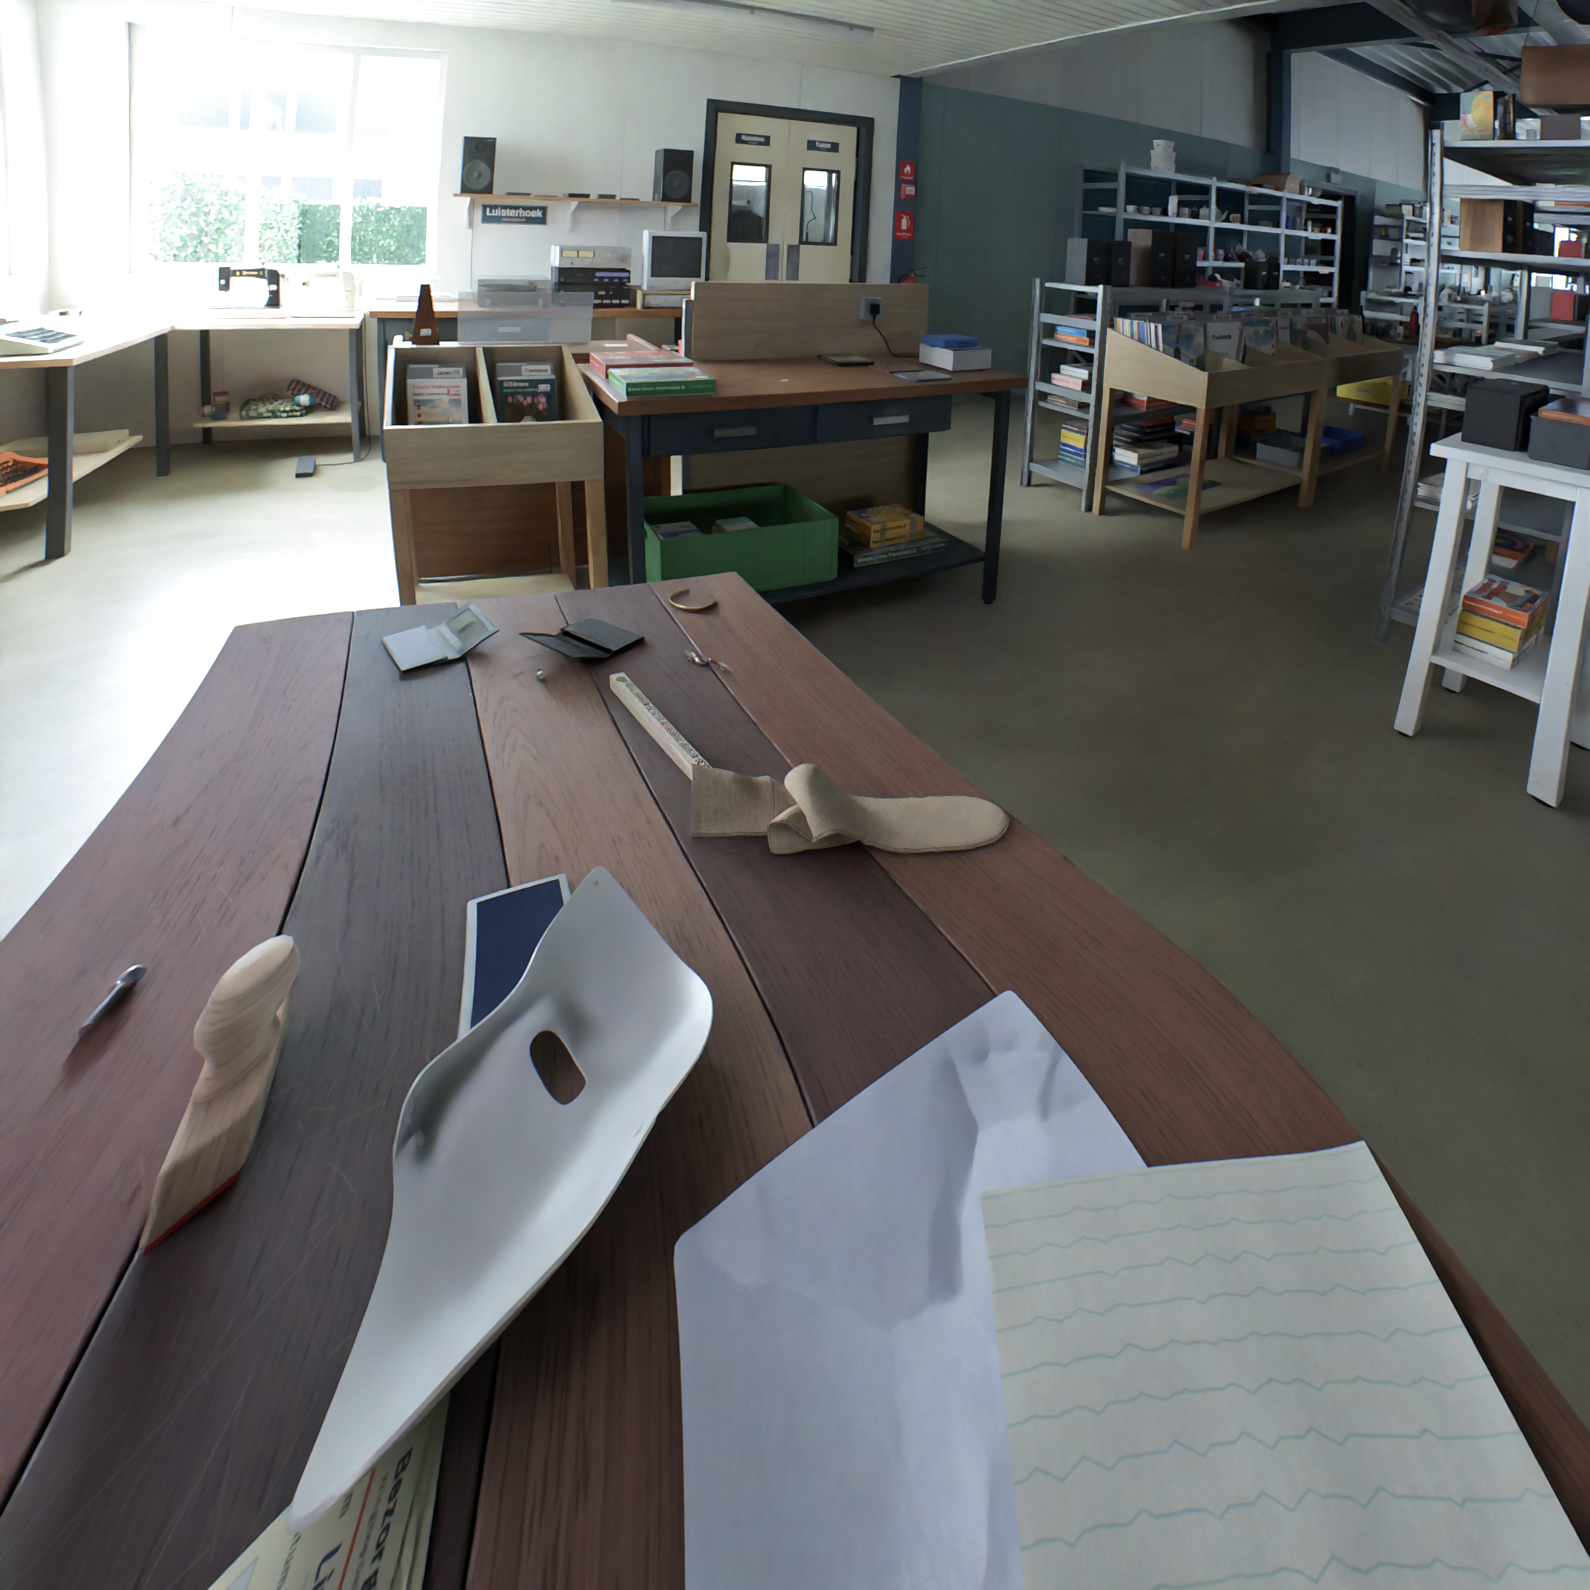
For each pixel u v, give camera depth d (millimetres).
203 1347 310
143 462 3364
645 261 4689
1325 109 9759
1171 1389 292
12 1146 368
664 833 550
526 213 4748
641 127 5124
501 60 4574
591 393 2574
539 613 897
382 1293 306
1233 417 4572
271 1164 345
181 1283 323
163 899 457
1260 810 1677
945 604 2921
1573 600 1606
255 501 3035
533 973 391
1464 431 1928
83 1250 336
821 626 2682
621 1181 330
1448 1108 1059
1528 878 1434
